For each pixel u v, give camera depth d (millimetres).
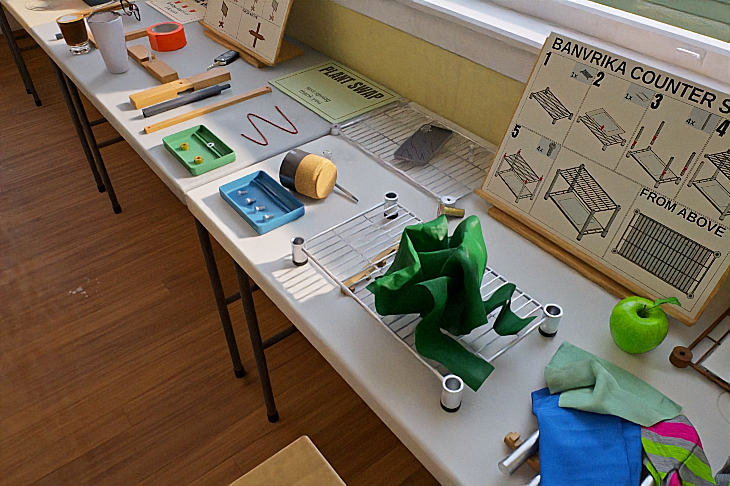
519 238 1012
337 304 900
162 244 2160
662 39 937
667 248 853
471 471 688
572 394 724
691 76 905
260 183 1144
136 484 1448
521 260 969
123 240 2182
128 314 1893
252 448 1519
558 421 694
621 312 791
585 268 933
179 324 1855
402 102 1375
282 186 1108
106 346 1791
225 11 1706
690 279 832
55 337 1822
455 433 726
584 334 844
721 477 663
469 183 1125
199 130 1304
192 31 1800
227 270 2045
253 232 1038
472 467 691
